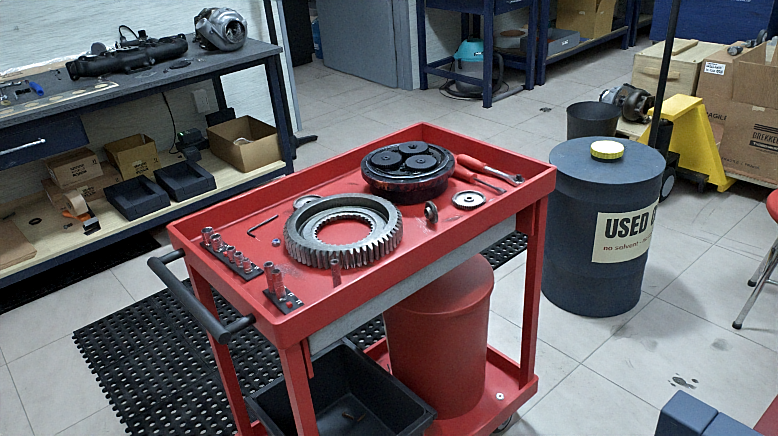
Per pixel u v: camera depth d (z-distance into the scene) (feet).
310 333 3.154
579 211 6.325
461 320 4.651
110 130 10.247
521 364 5.315
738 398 5.774
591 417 5.711
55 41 9.215
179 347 7.004
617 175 6.121
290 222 3.947
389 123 12.866
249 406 4.801
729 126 8.783
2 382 6.758
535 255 4.617
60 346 7.229
